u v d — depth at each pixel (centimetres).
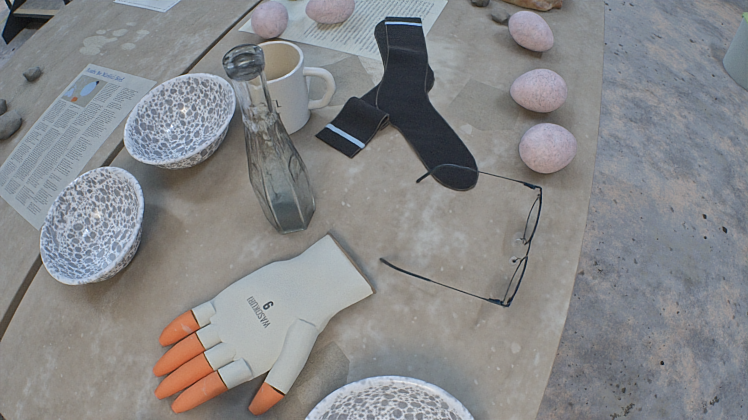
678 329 111.5
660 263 124.0
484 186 50.1
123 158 53.4
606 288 120.6
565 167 51.5
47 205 49.6
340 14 63.7
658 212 134.4
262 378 38.9
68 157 54.0
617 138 152.2
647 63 179.1
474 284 43.8
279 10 61.4
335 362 39.7
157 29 69.9
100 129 56.7
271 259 45.6
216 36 66.9
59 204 43.1
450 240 46.5
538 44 60.2
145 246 46.3
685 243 127.5
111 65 65.1
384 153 52.7
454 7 69.9
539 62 62.2
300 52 48.7
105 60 66.1
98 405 36.1
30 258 45.2
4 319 40.8
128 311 42.1
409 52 61.1
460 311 42.3
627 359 108.3
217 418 36.6
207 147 47.9
